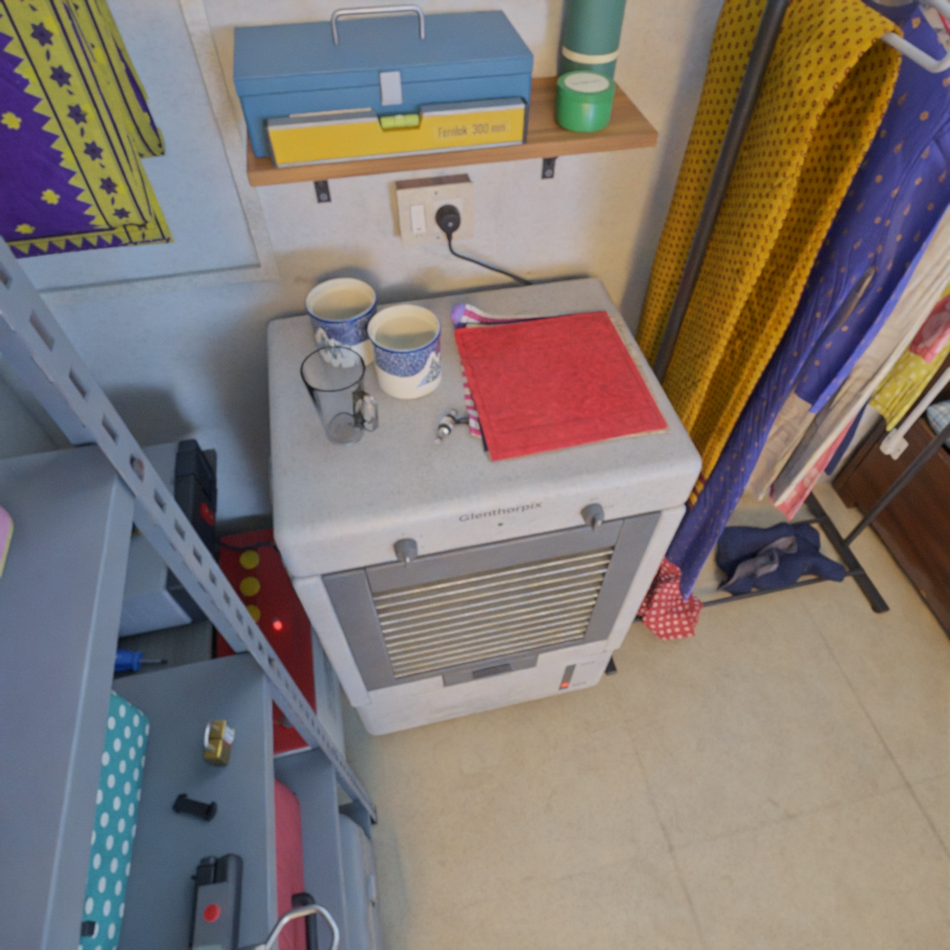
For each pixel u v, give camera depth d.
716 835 1.419
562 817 1.437
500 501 0.818
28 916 0.256
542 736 1.543
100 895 0.507
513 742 1.534
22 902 0.258
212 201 0.916
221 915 0.518
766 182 0.712
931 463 1.628
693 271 0.888
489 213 1.029
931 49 0.597
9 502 0.377
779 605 1.762
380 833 1.414
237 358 1.142
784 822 1.436
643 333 1.083
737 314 0.819
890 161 0.647
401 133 0.721
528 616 1.123
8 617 0.333
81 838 0.287
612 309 1.047
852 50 0.583
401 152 0.737
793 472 0.998
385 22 0.766
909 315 0.746
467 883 1.359
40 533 0.365
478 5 0.799
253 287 1.038
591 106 0.756
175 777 0.608
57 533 0.365
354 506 0.801
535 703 1.591
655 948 1.294
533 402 0.896
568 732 1.550
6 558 0.355
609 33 0.780
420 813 1.439
